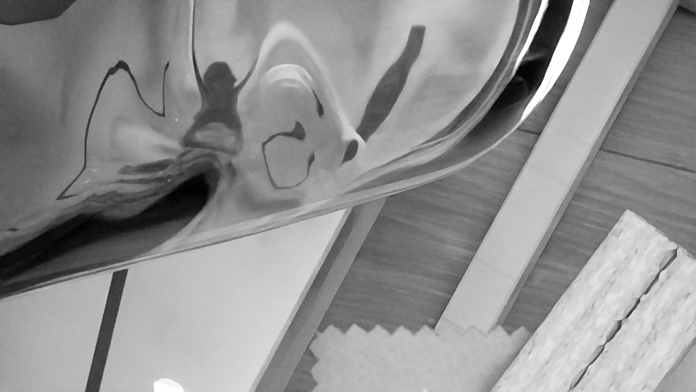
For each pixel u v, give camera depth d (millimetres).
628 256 342
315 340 380
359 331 378
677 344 340
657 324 341
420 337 376
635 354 342
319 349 380
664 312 340
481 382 373
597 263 343
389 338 377
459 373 374
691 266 339
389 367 377
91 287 599
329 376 380
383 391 377
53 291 602
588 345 343
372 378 378
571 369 344
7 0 70
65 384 602
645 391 341
